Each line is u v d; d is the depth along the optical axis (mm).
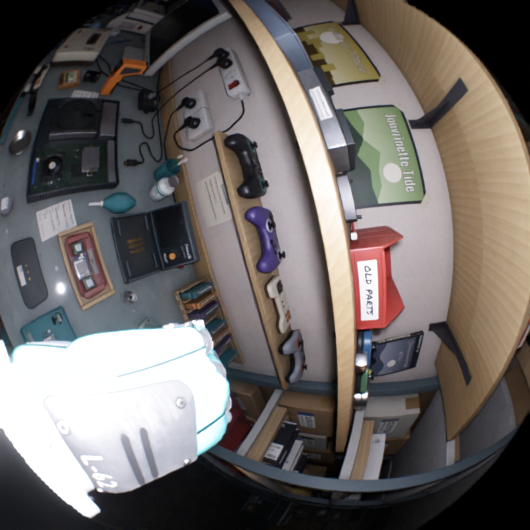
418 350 374
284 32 94
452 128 141
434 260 319
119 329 366
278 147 404
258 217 383
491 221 125
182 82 427
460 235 240
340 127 162
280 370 468
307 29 205
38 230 194
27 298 160
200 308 559
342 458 654
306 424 544
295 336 480
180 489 860
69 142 217
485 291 158
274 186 444
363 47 184
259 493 873
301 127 132
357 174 347
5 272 110
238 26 255
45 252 214
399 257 362
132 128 389
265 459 366
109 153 320
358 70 232
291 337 477
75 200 276
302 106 123
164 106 457
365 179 343
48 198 208
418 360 396
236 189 372
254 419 728
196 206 570
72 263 264
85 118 218
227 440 635
